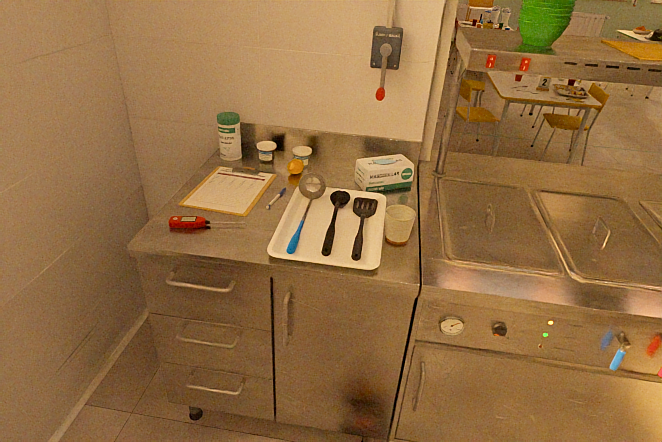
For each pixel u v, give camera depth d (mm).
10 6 1225
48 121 1413
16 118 1290
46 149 1419
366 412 1460
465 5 8079
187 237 1253
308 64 1616
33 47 1319
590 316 1099
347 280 1158
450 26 1512
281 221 1312
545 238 1334
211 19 1586
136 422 1699
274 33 1578
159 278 1285
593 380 1244
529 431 1397
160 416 1725
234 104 1739
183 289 1294
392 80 1600
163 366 1498
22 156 1328
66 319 1614
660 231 1412
